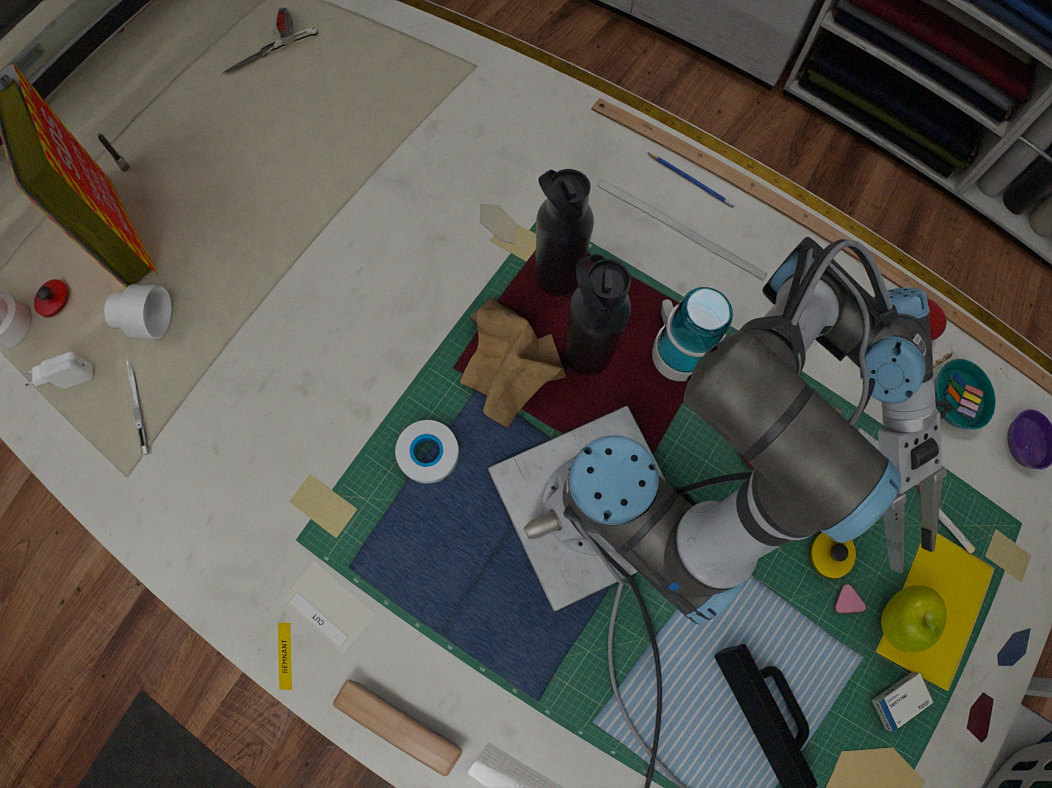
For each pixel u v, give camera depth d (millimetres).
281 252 986
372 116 1066
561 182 762
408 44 1119
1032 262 2059
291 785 1554
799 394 461
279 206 1011
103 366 928
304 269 978
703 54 2290
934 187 2141
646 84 2241
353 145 1047
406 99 1077
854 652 811
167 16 1162
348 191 1019
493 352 928
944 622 755
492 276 976
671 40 2316
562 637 820
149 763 1550
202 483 878
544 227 805
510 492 858
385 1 1160
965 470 891
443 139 1052
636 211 1013
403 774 768
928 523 754
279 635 819
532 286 966
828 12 1873
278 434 901
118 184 1030
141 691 1613
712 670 807
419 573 843
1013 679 795
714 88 2244
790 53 2024
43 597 1681
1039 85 1594
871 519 438
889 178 2144
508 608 831
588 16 2348
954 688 792
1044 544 855
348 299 963
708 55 2280
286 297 964
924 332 619
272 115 1070
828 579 843
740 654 765
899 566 741
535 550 836
